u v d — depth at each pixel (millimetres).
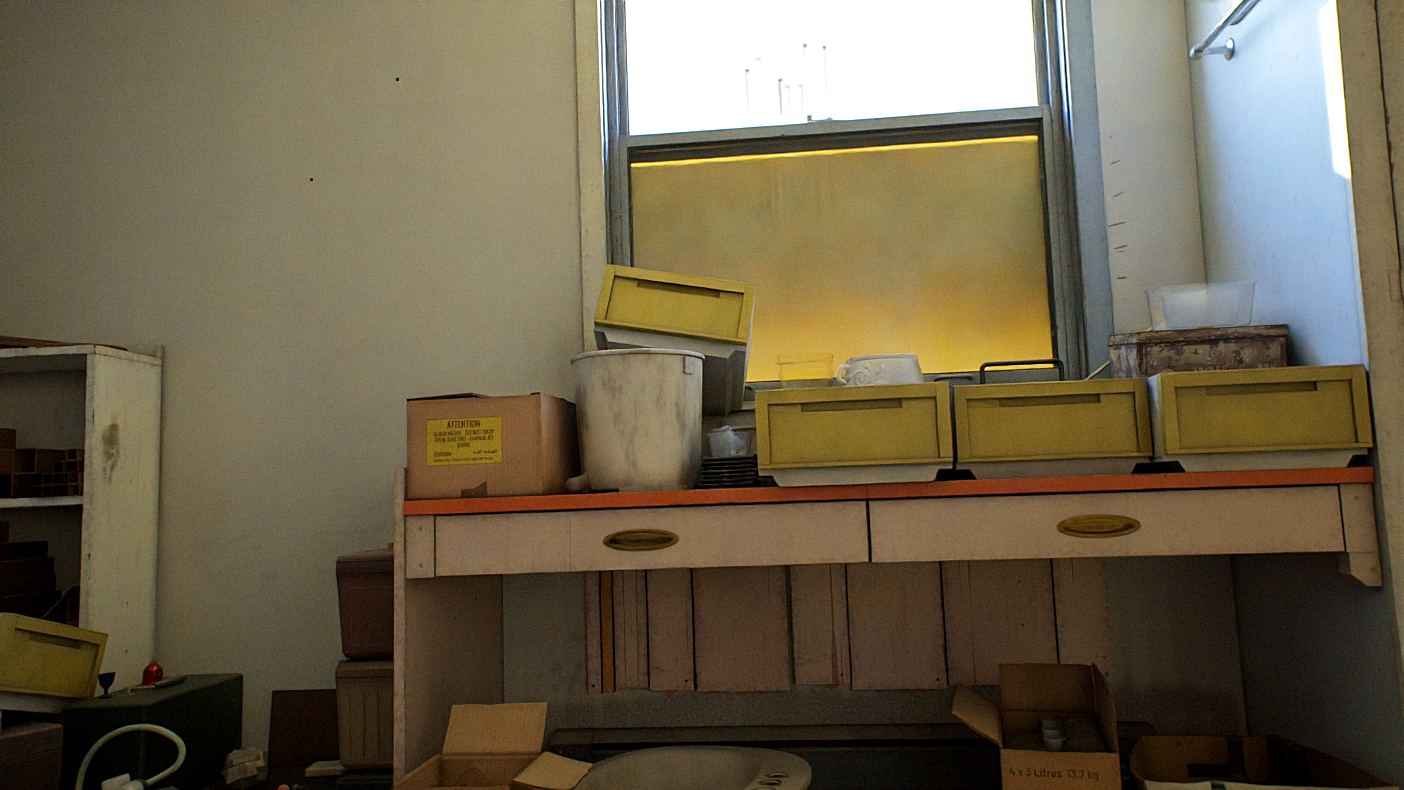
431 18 2573
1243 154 2112
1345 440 1687
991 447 1797
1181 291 2334
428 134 2544
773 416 1763
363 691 2009
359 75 2577
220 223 2573
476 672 2198
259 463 2503
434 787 1551
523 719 1757
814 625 2317
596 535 1808
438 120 2545
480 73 2547
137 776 2056
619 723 2360
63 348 2310
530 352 2466
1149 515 1723
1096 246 2346
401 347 2498
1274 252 1995
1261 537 1703
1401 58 1733
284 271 2545
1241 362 1907
